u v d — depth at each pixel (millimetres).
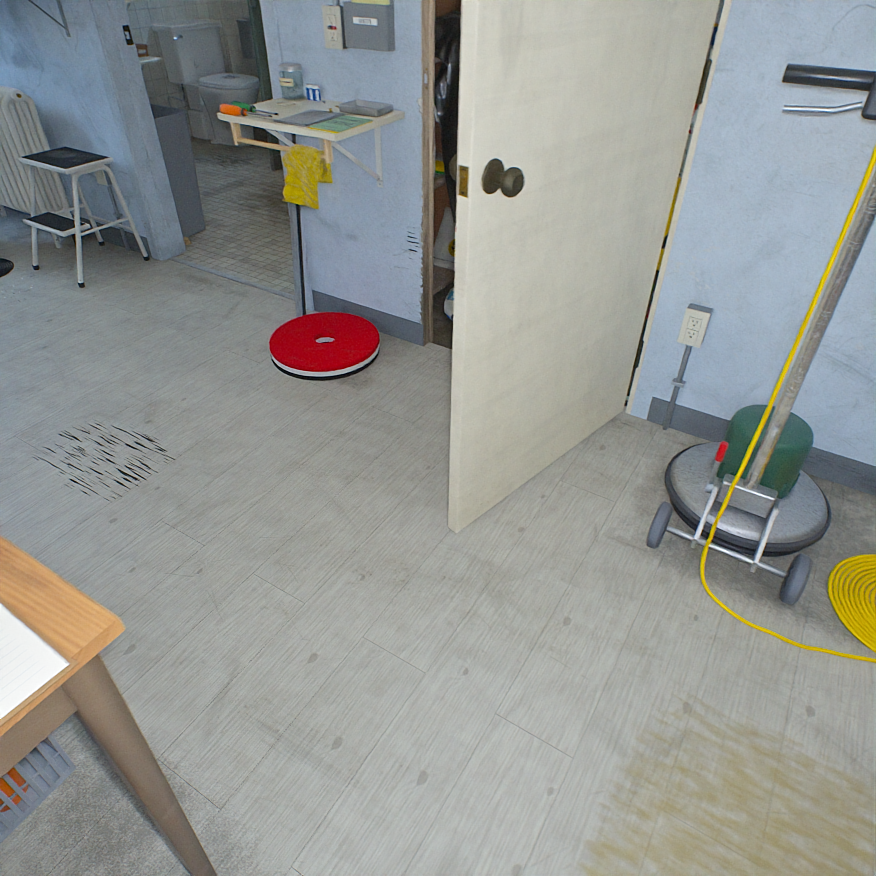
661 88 1485
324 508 1862
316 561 1706
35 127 3058
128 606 1588
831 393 1839
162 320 2735
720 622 1568
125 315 2767
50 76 2931
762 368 1906
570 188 1411
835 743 1337
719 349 1945
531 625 1556
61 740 1326
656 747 1327
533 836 1194
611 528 1811
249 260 3234
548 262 1483
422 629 1544
